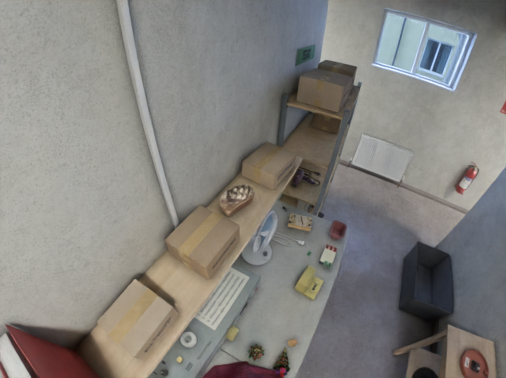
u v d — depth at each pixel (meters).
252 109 1.123
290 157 1.208
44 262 0.431
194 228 0.845
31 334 0.421
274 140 1.606
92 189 0.507
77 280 0.537
